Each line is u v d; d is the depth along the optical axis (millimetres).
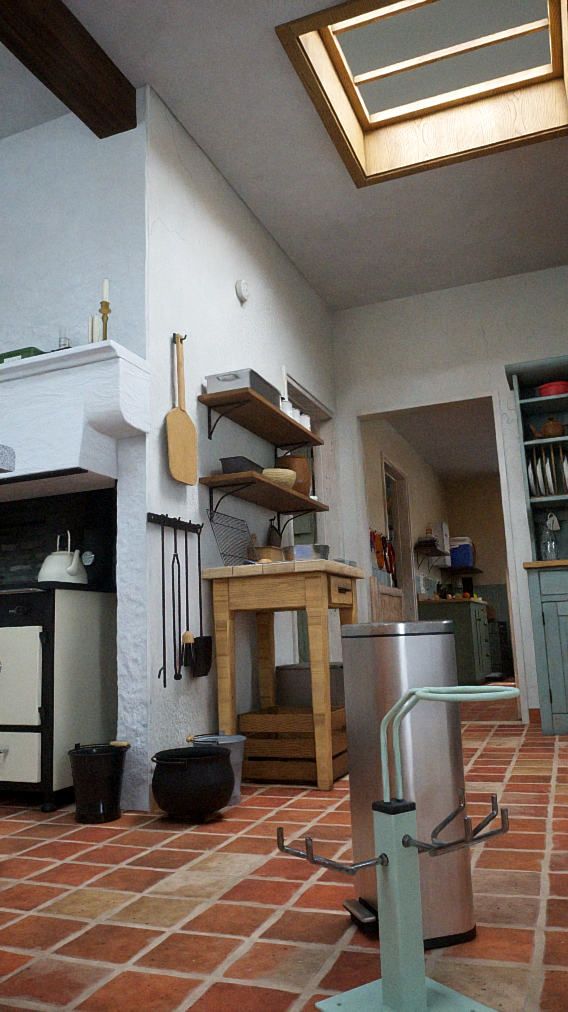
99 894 1663
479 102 3497
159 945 1368
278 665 3662
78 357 2628
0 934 1438
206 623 3000
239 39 2793
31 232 3122
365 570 4844
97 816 2335
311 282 4796
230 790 2336
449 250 4448
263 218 4033
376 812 1140
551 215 4094
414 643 1407
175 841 2093
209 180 3494
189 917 1511
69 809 2545
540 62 3343
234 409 3168
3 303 3119
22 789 2536
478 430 7033
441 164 3571
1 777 2548
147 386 2749
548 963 1224
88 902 1612
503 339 4751
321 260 4517
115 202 2974
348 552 4923
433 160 3553
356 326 5158
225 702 2909
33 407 2697
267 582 2925
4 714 2581
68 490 2921
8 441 2707
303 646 4765
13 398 2750
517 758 3203
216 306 3419
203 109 3168
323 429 4982
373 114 3651
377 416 5077
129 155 2983
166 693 2657
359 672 1491
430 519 8146
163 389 2871
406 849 1112
